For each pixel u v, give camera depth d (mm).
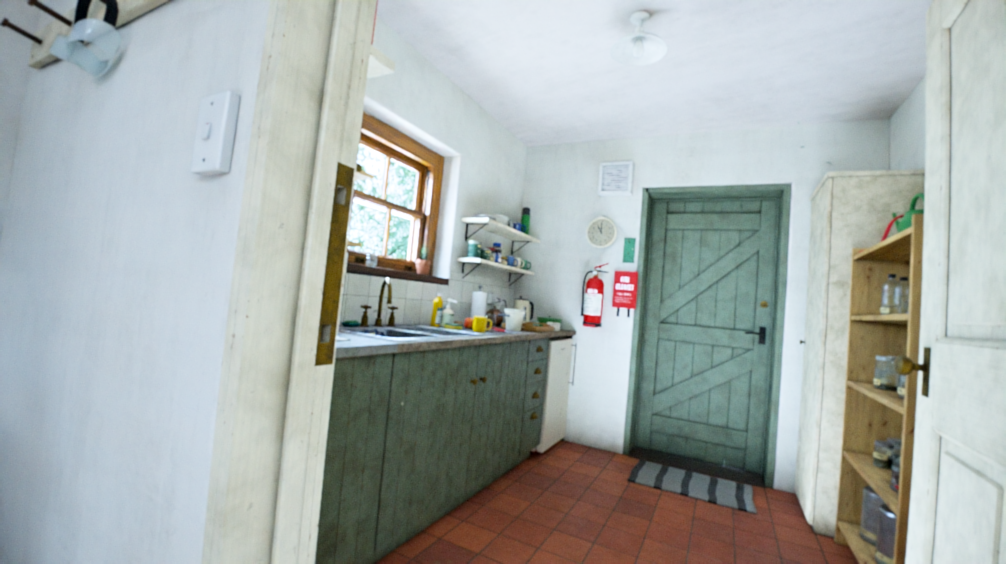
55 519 794
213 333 600
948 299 1039
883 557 1755
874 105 2617
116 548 679
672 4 1946
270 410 601
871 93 2488
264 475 597
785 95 2623
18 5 1087
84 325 802
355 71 701
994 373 795
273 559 606
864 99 2562
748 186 3099
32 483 859
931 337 1086
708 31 2107
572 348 3548
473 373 2190
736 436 3197
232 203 607
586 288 3430
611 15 2066
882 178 2279
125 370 713
